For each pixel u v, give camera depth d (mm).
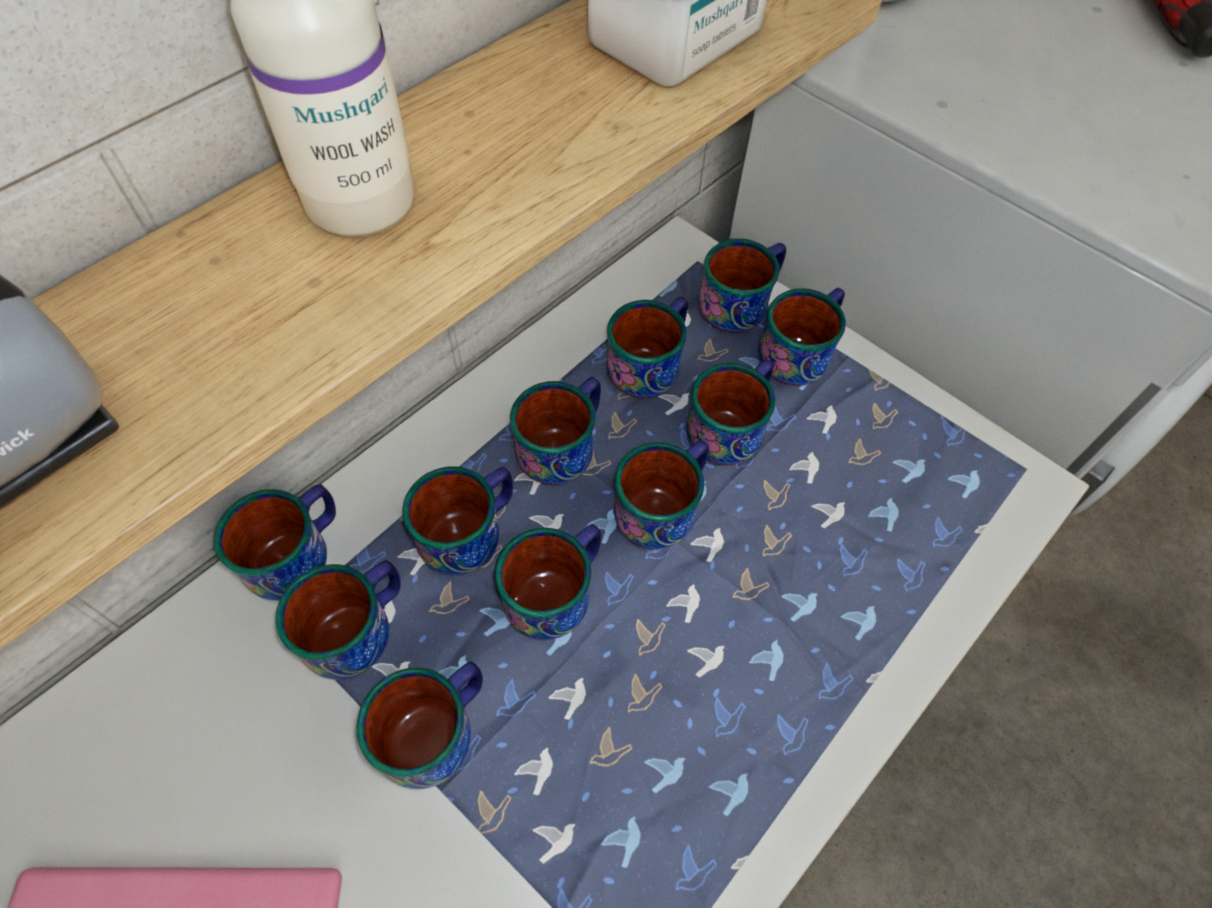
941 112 910
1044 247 867
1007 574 870
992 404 1050
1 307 412
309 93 478
